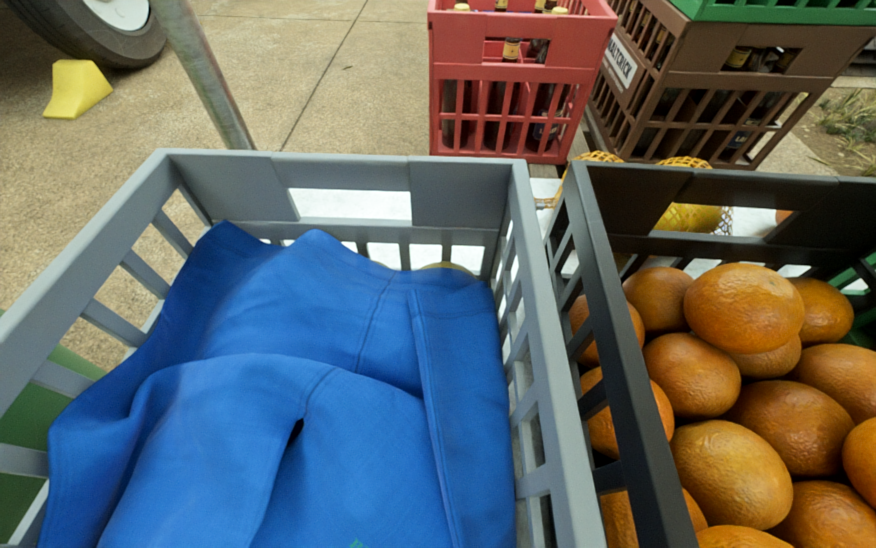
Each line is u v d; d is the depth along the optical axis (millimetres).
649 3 640
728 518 222
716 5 514
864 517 209
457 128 694
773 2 509
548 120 672
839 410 245
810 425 240
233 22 1623
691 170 271
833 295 304
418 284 316
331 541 192
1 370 176
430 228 332
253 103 1162
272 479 192
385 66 1355
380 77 1296
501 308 390
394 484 197
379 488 193
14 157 959
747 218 487
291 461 221
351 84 1258
